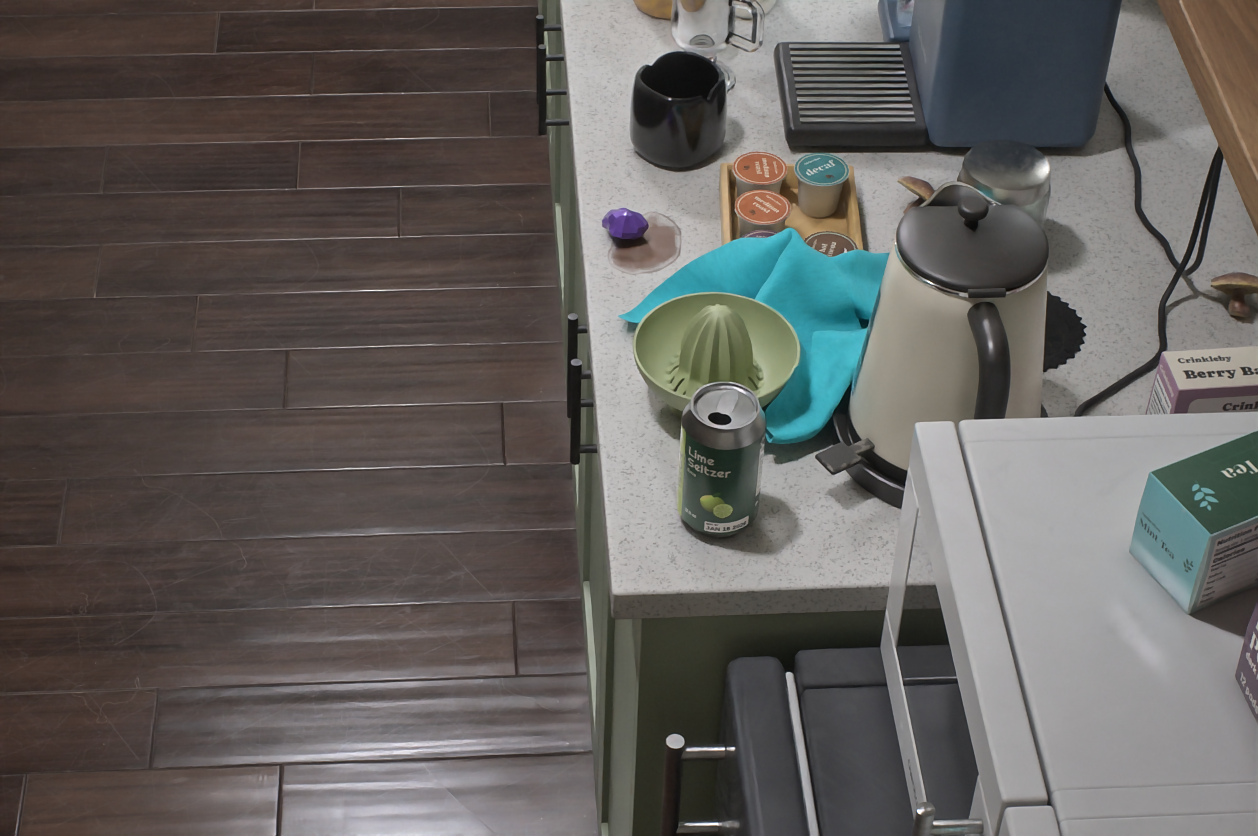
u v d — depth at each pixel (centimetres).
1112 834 136.7
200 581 300.8
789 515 185.1
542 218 358.0
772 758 173.5
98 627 294.7
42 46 389.3
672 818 188.1
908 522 166.2
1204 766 140.6
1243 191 147.4
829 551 182.2
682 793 198.5
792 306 199.5
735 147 221.0
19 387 327.3
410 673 290.2
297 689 287.9
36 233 352.7
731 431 174.8
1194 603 148.9
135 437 320.3
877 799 170.7
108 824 272.2
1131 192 217.1
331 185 363.0
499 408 326.2
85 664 290.1
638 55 232.0
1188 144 222.9
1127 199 216.3
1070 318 203.2
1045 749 141.4
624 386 195.9
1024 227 177.4
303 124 374.6
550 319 340.5
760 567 180.8
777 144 221.5
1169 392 176.6
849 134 218.9
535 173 366.3
